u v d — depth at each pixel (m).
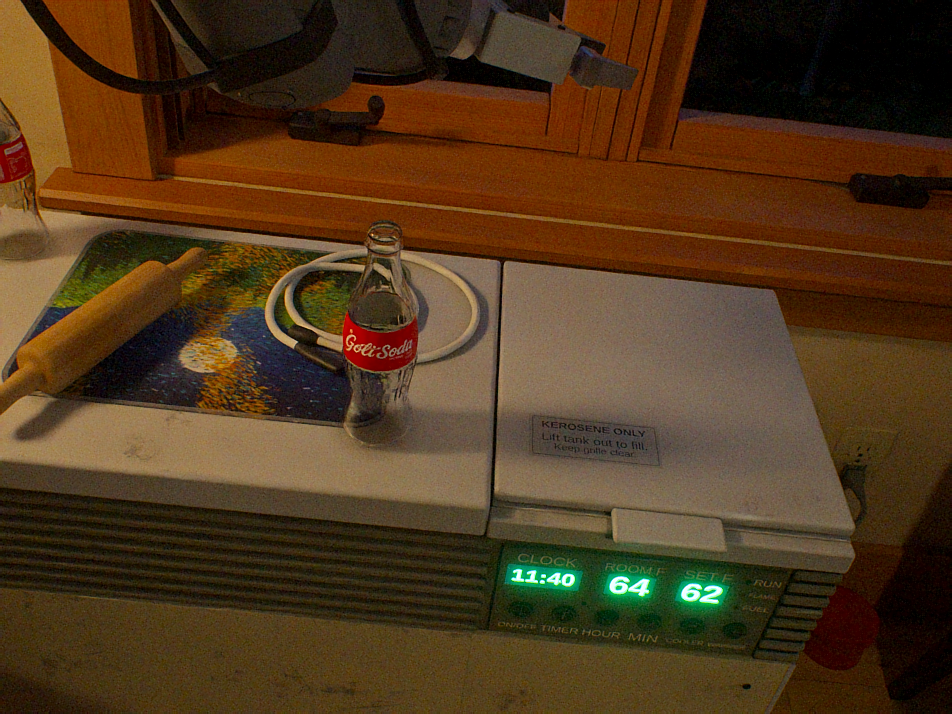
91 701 0.848
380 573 0.715
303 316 0.801
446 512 0.665
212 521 0.686
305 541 0.695
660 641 0.753
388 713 0.839
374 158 1.075
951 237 1.068
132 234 0.869
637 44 1.039
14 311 0.770
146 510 0.681
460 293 0.851
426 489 0.666
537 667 0.784
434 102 1.110
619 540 0.655
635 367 0.795
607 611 0.729
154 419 0.692
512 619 0.743
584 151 1.125
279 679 0.813
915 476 1.284
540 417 0.735
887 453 1.259
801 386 0.797
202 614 0.758
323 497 0.661
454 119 1.122
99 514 0.691
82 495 0.671
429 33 0.632
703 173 1.128
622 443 0.721
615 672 0.784
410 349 0.641
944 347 1.144
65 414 0.687
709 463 0.715
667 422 0.745
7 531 0.707
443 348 0.777
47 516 0.690
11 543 0.716
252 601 0.749
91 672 0.818
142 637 0.782
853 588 1.410
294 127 1.076
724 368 0.806
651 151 1.122
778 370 0.811
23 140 0.778
